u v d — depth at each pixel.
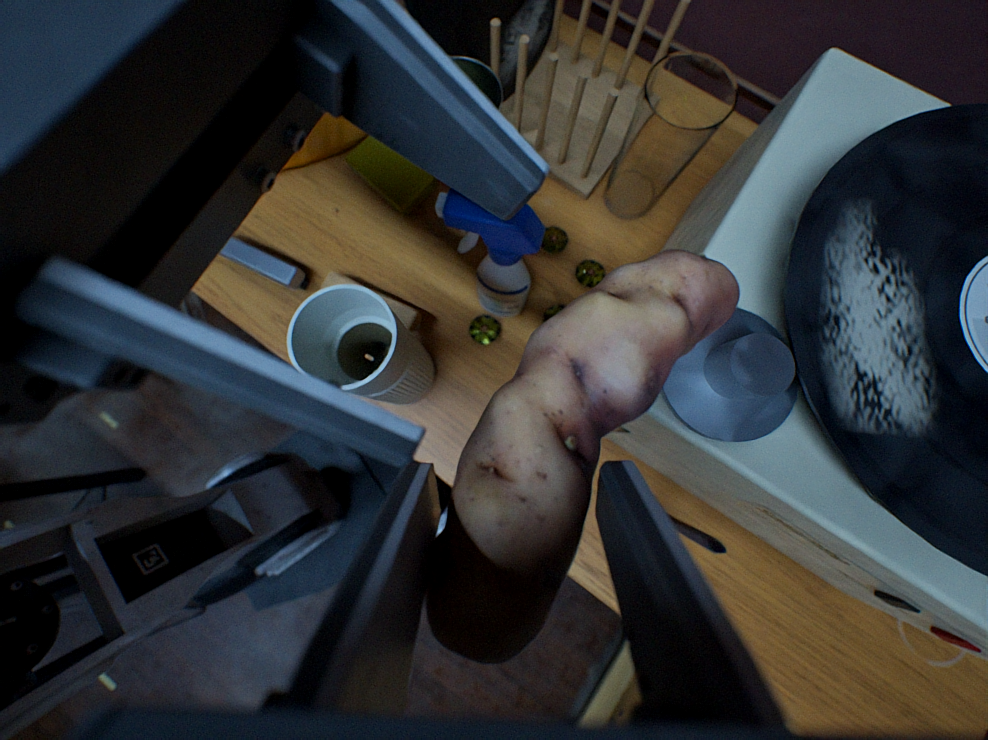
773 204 0.248
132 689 1.134
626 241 0.459
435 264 0.455
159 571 0.450
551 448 0.086
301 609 1.171
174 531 0.494
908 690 0.374
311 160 0.472
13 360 0.051
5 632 0.318
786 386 0.193
